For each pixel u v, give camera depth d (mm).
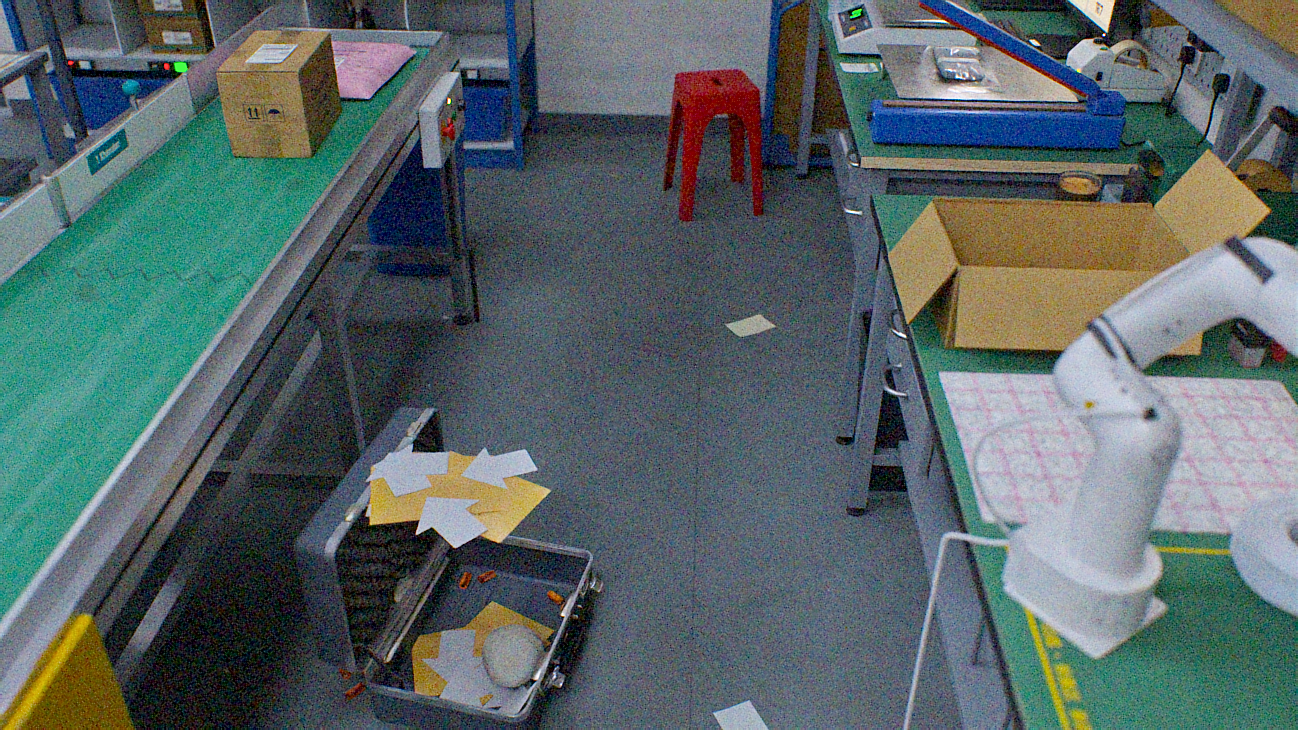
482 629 2246
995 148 2408
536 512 2578
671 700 2113
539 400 2970
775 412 2931
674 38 4446
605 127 4664
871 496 2637
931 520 2263
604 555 2455
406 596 2177
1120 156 2375
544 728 2055
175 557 2439
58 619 1211
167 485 1439
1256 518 1278
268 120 2283
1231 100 2272
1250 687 1138
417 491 1959
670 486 2663
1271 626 1211
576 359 3146
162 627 1953
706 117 3763
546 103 4624
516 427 2864
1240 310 1136
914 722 2073
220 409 1592
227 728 2050
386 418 2894
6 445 1472
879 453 2487
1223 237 1611
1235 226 1599
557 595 2315
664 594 2354
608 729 2054
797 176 4266
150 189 2187
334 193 2127
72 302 1801
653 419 2899
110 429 1504
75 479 1412
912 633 2264
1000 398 1577
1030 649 1180
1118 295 1610
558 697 2117
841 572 2415
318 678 2152
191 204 2128
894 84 2507
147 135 2334
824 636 2255
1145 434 1069
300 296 1898
